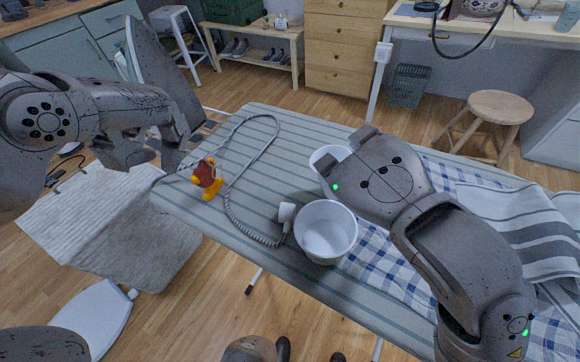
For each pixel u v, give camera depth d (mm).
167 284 1201
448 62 1876
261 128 577
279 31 1983
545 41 1181
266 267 364
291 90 2304
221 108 2199
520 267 141
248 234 393
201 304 1136
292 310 1090
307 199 434
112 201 843
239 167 499
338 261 351
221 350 1014
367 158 226
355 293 328
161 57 447
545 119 1427
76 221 800
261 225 407
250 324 1067
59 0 1651
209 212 433
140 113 220
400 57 2021
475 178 433
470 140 1689
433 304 311
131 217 867
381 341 972
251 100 2246
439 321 200
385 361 948
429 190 187
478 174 438
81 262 767
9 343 122
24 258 1368
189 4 2620
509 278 144
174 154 292
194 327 1077
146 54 422
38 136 149
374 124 1883
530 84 1723
